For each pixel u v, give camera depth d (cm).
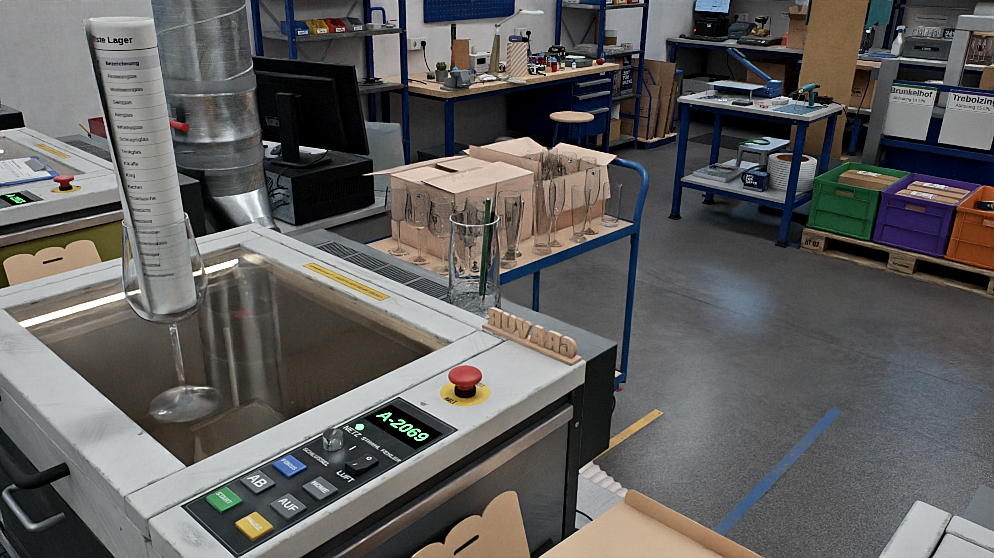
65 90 413.7
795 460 293.1
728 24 848.0
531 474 98.2
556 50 668.8
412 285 130.6
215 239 140.0
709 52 888.4
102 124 337.6
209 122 196.8
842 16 509.3
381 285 121.7
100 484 78.9
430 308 114.6
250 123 203.8
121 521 77.4
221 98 195.9
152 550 72.9
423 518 84.2
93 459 79.8
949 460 294.3
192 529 70.4
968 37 507.7
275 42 496.0
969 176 506.9
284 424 86.0
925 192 474.0
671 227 538.1
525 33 658.6
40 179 175.7
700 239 516.4
